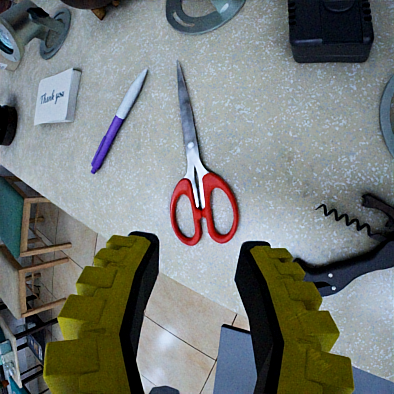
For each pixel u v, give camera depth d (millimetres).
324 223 178
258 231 205
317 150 178
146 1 255
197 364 1292
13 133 428
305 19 145
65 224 1840
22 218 1381
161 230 254
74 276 1823
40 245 2087
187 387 1337
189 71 230
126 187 275
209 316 1241
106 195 293
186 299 1307
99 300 62
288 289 73
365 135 159
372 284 159
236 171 212
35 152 385
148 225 262
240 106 207
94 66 301
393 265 142
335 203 173
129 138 271
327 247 177
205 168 226
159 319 1409
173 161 243
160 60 247
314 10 140
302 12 145
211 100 220
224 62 212
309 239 184
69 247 1797
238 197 212
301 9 145
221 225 221
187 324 1312
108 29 288
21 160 416
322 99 173
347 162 167
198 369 1290
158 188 253
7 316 2043
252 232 207
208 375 1260
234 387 356
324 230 178
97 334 52
